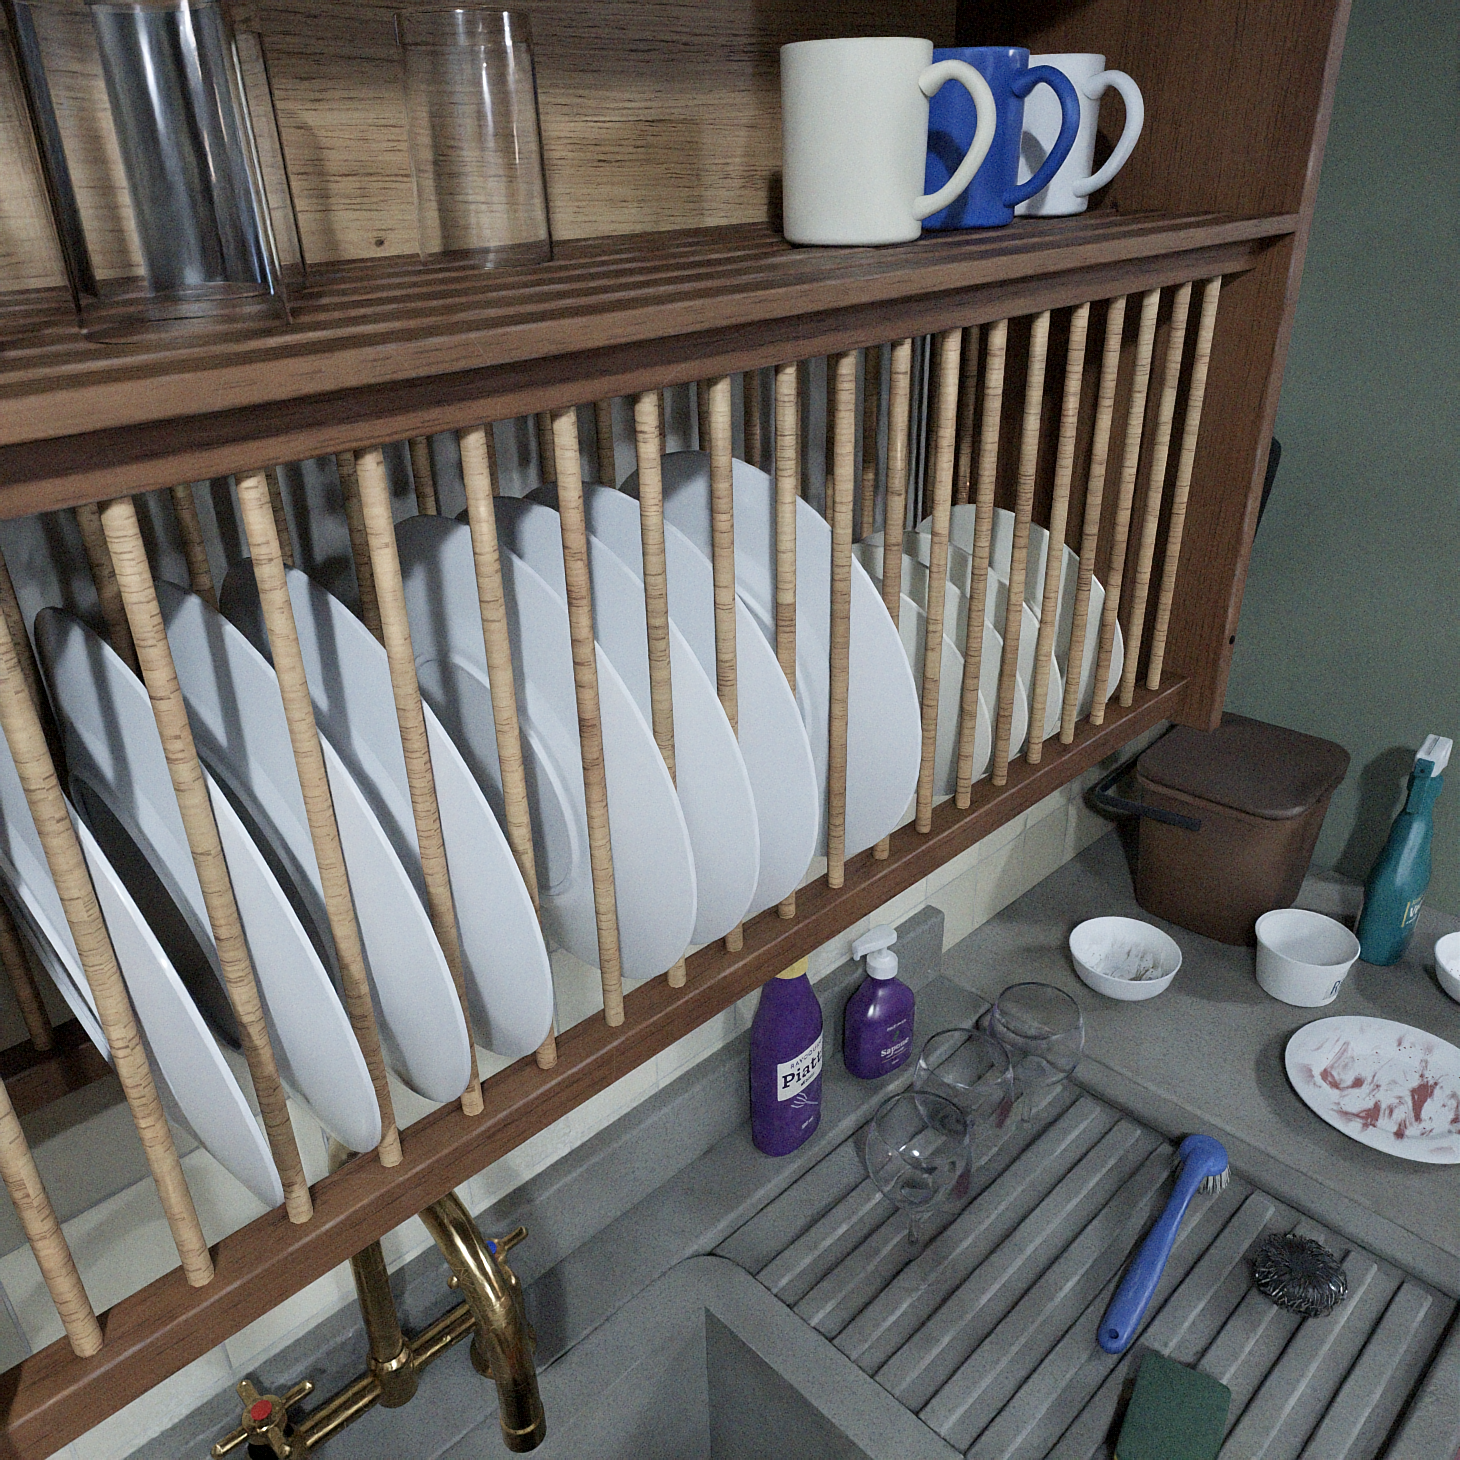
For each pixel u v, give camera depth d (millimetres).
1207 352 811
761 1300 987
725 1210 1071
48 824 366
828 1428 901
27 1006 571
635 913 583
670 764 557
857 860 719
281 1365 848
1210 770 1365
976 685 731
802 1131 1125
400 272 564
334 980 503
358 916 466
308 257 621
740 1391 987
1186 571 919
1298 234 785
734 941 638
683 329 444
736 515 651
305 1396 808
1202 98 799
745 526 649
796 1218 1083
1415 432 1337
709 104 770
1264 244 801
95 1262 731
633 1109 1063
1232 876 1352
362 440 392
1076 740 852
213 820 407
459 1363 943
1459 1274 993
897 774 660
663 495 693
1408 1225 1039
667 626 528
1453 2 1186
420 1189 516
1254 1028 1268
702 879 607
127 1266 748
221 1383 830
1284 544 1485
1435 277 1274
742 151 801
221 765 483
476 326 392
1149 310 743
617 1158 1034
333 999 420
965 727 744
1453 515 1337
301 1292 856
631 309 425
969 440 974
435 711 624
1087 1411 907
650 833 539
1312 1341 954
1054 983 1342
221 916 417
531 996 511
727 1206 1075
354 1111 472
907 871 726
